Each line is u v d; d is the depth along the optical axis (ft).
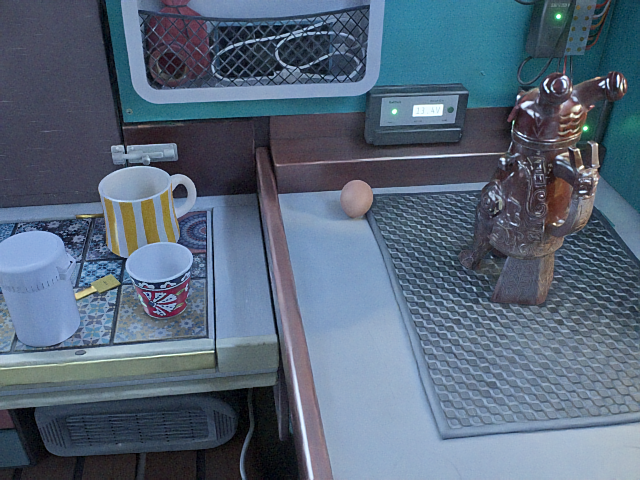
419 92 2.722
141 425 2.781
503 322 2.079
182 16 2.339
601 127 2.844
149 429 2.792
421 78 2.787
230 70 2.476
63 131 2.648
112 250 2.492
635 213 2.680
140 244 2.442
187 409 2.729
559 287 2.236
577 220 1.875
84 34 2.440
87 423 2.727
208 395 2.726
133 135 2.706
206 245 2.627
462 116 2.808
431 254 2.381
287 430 2.498
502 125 2.985
